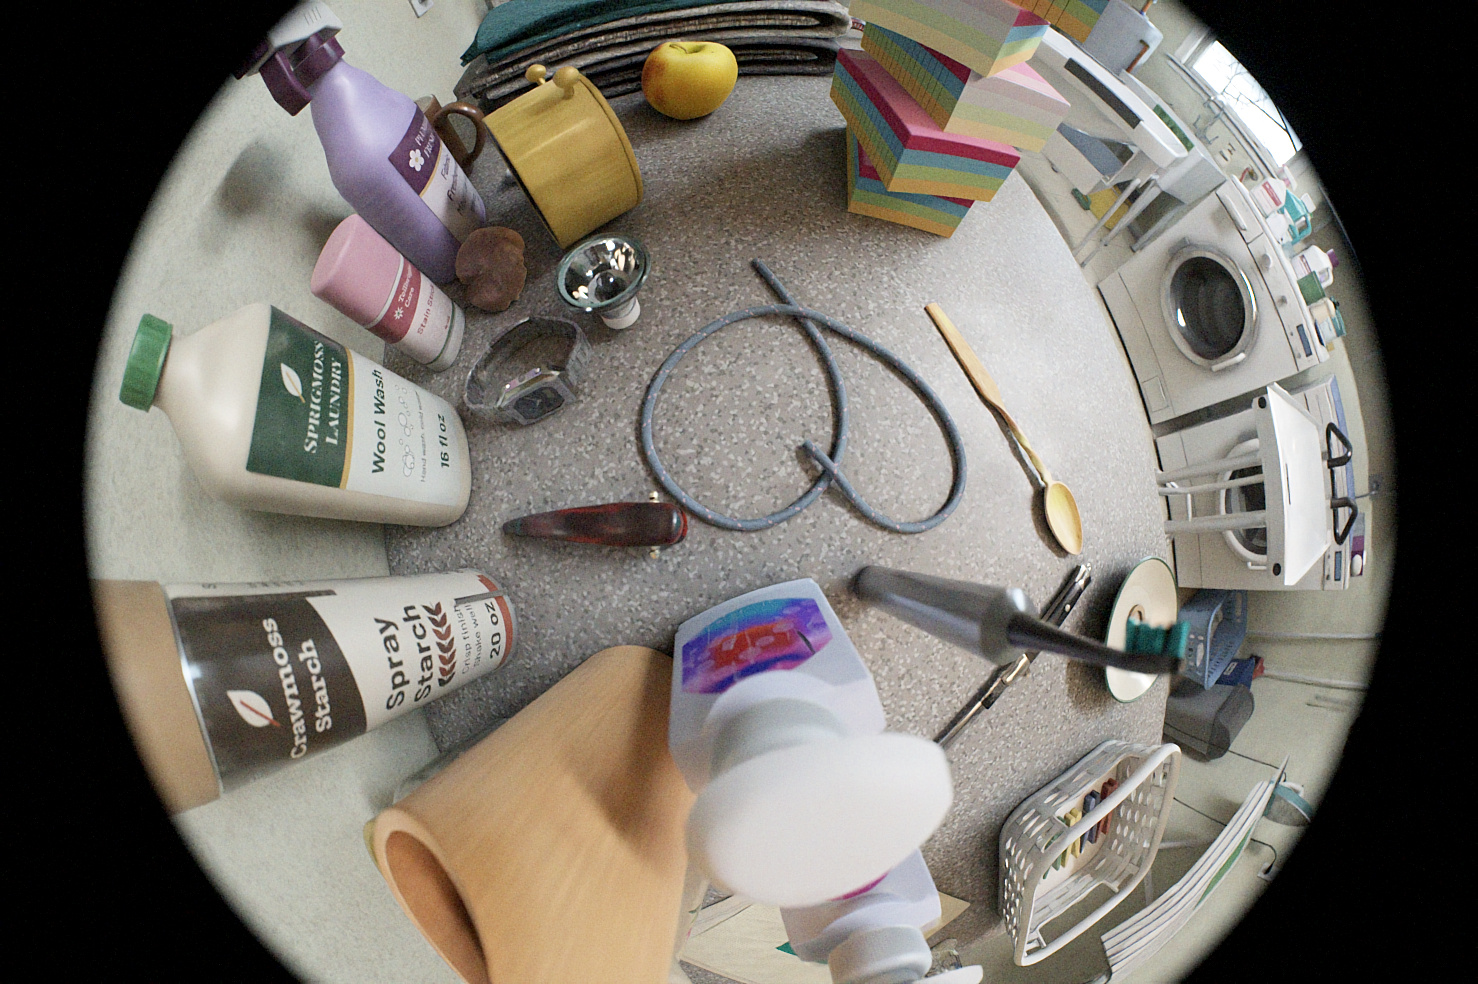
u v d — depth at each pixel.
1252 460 0.313
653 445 0.217
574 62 0.201
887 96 0.147
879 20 0.098
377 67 0.120
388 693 0.099
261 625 0.054
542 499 0.213
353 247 0.111
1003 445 0.219
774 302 0.227
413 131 0.120
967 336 0.227
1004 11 0.056
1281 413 0.241
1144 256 0.901
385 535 0.209
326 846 0.071
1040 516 0.214
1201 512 0.928
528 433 0.217
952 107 0.126
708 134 0.247
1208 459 0.863
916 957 0.056
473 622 0.165
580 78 0.129
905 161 0.163
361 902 0.065
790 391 0.221
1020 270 0.235
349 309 0.127
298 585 0.080
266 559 0.112
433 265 0.202
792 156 0.244
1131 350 1.169
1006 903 0.157
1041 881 0.165
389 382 0.146
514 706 0.198
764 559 0.210
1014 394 0.223
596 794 0.077
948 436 0.219
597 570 0.209
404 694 0.108
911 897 0.083
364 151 0.096
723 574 0.209
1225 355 0.654
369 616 0.102
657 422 0.218
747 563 0.210
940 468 0.217
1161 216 1.052
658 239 0.233
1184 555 1.038
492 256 0.192
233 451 0.056
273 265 0.106
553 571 0.208
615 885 0.053
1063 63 0.426
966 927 0.172
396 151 0.114
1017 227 0.241
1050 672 0.202
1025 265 0.236
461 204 0.191
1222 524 0.392
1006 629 0.085
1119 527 0.214
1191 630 0.940
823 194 0.239
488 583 0.198
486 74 0.181
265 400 0.068
